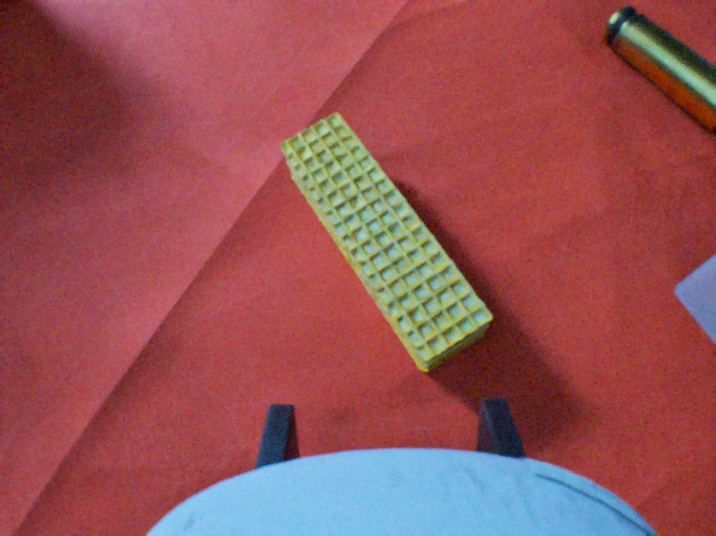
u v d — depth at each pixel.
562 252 0.195
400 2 0.248
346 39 0.243
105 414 0.191
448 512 0.052
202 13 0.261
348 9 0.250
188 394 0.191
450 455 0.062
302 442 0.181
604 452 0.168
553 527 0.051
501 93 0.223
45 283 0.215
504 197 0.205
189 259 0.211
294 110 0.232
